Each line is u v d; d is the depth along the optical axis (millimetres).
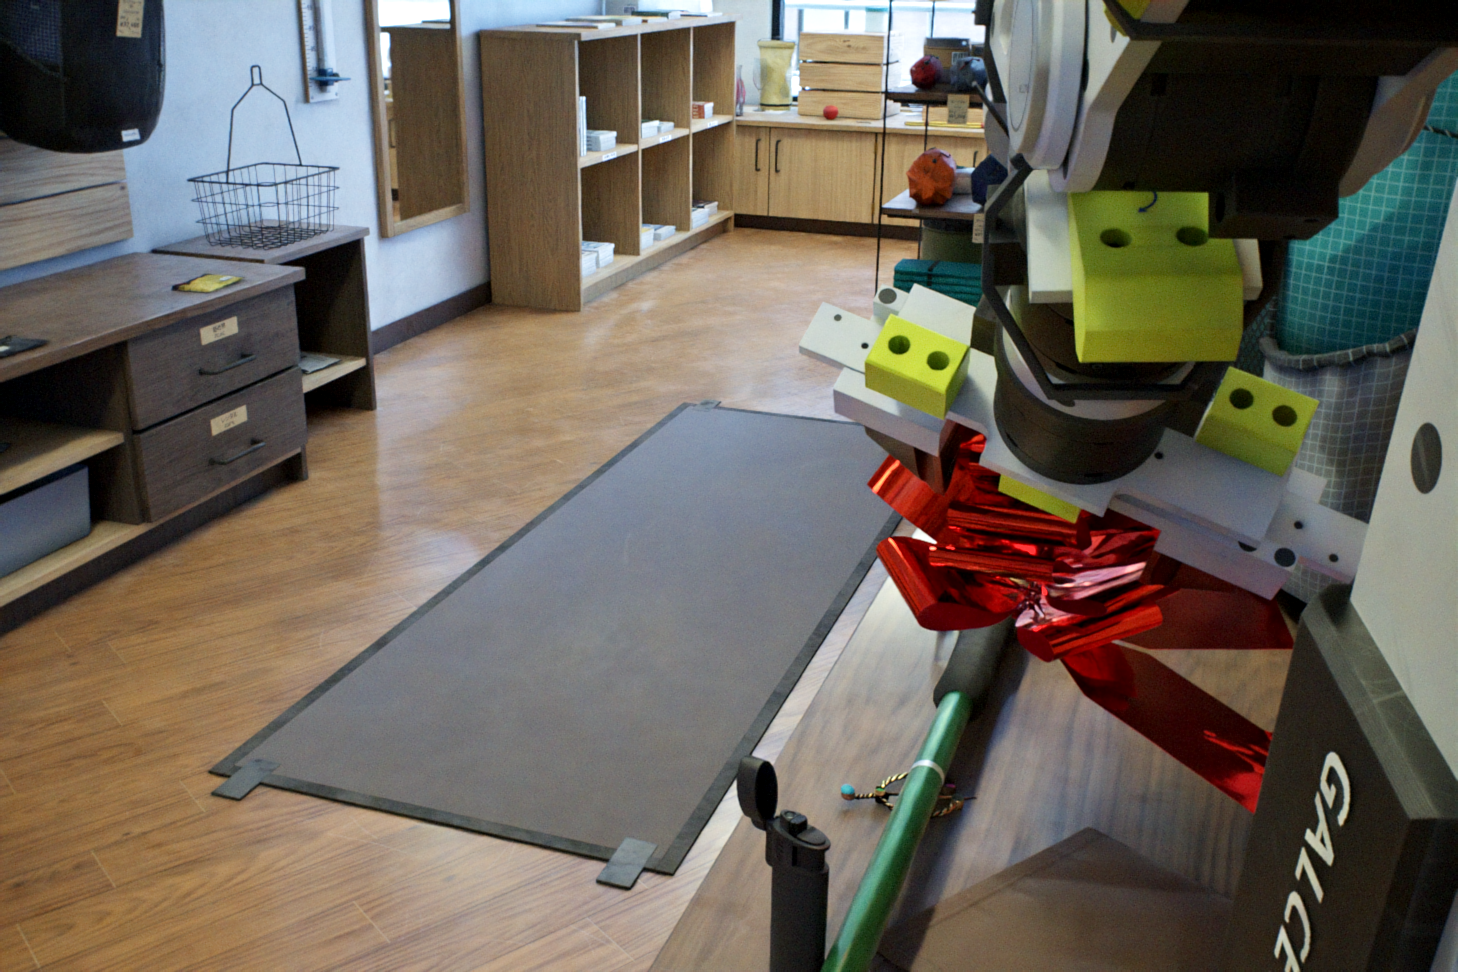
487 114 4567
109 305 2707
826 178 5891
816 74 5978
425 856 1888
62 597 2598
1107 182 317
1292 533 485
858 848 643
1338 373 765
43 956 1694
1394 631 142
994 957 567
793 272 5287
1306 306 857
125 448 2653
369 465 3289
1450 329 132
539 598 2624
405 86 4132
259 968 1679
